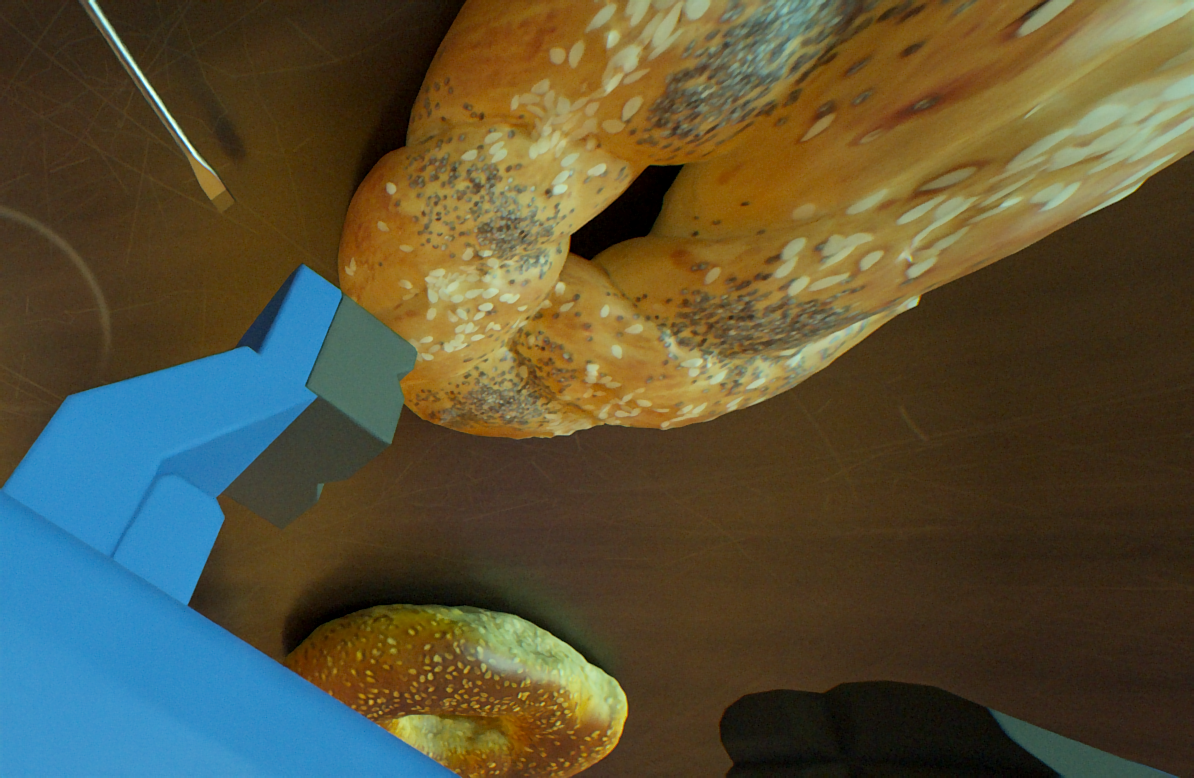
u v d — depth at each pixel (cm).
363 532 20.4
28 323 17.6
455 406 14.3
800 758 8.7
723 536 17.9
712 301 11.4
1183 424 15.2
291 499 7.3
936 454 15.7
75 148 14.3
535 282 12.0
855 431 15.5
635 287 12.1
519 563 20.0
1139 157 10.6
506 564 20.1
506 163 10.7
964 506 16.5
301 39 12.2
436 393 14.3
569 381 12.9
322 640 22.3
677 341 12.0
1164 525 16.5
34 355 18.3
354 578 21.9
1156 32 10.0
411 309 12.7
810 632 19.7
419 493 18.9
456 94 10.7
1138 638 18.4
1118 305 13.9
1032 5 9.5
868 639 19.5
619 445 16.6
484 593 21.1
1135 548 16.9
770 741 8.9
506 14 10.0
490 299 12.1
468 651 20.1
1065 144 10.3
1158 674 19.0
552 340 12.7
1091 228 13.2
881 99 9.8
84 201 15.1
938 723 8.1
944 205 10.6
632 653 21.7
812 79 9.8
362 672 21.2
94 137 14.1
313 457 6.7
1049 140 10.2
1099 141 10.3
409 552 20.6
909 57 9.6
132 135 13.9
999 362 14.5
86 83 13.4
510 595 21.0
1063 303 13.9
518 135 10.5
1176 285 13.8
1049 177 10.5
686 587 19.3
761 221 11.0
